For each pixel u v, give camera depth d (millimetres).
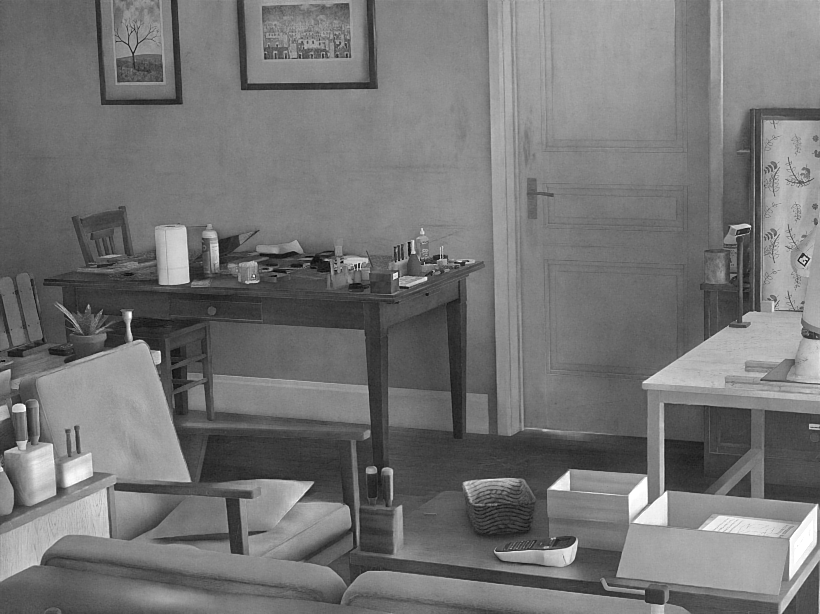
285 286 6668
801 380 4772
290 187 7553
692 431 7073
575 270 7184
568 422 7301
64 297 7065
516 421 7337
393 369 7491
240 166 7643
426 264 6954
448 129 7187
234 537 4451
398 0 7183
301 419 7700
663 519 4425
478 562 4252
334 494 6502
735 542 4055
